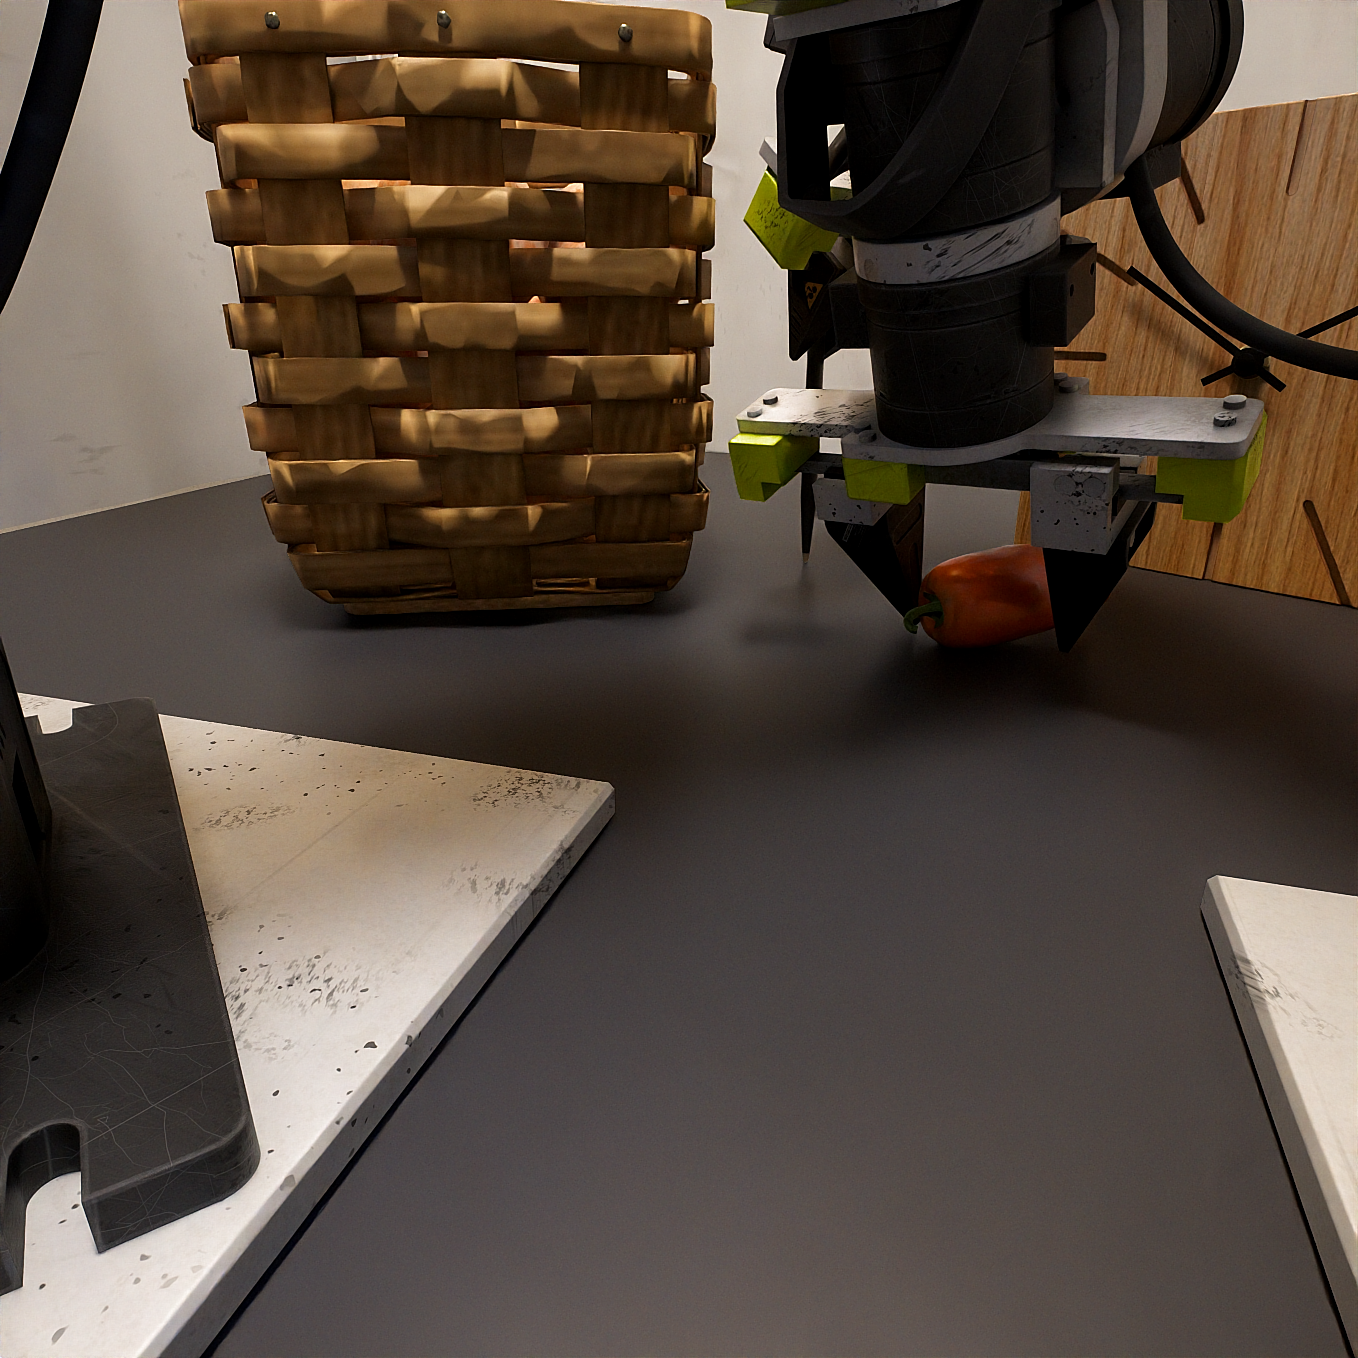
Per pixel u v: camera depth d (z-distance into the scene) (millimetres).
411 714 299
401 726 290
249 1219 121
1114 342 448
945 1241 129
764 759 268
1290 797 247
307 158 309
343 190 319
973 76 214
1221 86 269
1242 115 388
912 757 269
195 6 296
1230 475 254
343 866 198
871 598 419
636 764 266
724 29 737
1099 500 269
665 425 364
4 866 149
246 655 350
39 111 139
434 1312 120
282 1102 139
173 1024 142
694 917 198
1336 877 212
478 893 189
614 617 394
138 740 236
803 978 180
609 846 225
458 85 302
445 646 360
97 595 425
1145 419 264
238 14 295
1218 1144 144
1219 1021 169
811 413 324
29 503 570
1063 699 310
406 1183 138
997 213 239
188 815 219
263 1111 138
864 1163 141
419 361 337
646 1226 131
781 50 380
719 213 786
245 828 213
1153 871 214
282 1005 159
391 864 199
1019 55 218
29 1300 111
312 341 335
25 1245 118
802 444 337
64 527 560
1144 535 307
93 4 136
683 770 262
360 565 370
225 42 298
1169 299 422
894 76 225
